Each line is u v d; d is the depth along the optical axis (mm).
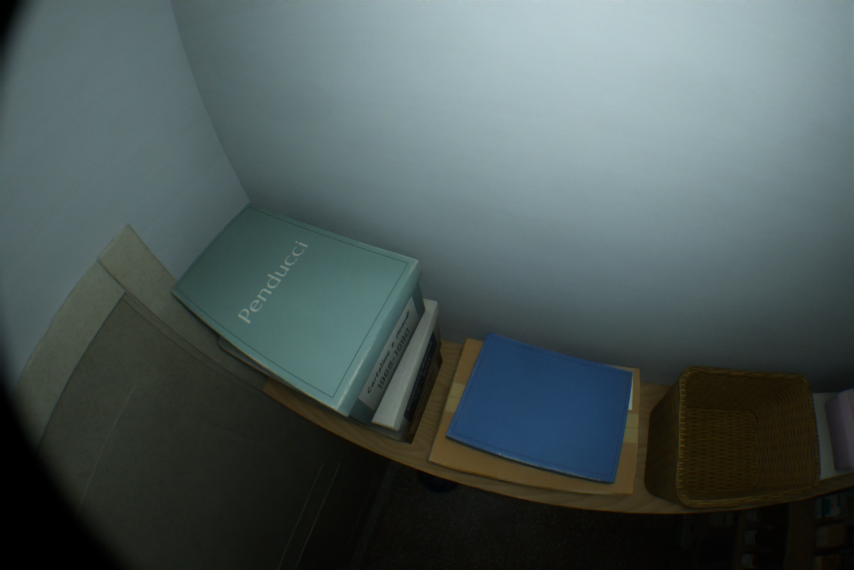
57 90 135
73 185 184
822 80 159
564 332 502
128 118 249
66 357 156
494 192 340
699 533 996
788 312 334
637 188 287
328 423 498
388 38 250
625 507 396
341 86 296
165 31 263
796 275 289
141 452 273
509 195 337
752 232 275
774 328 364
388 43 254
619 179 286
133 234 279
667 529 1297
